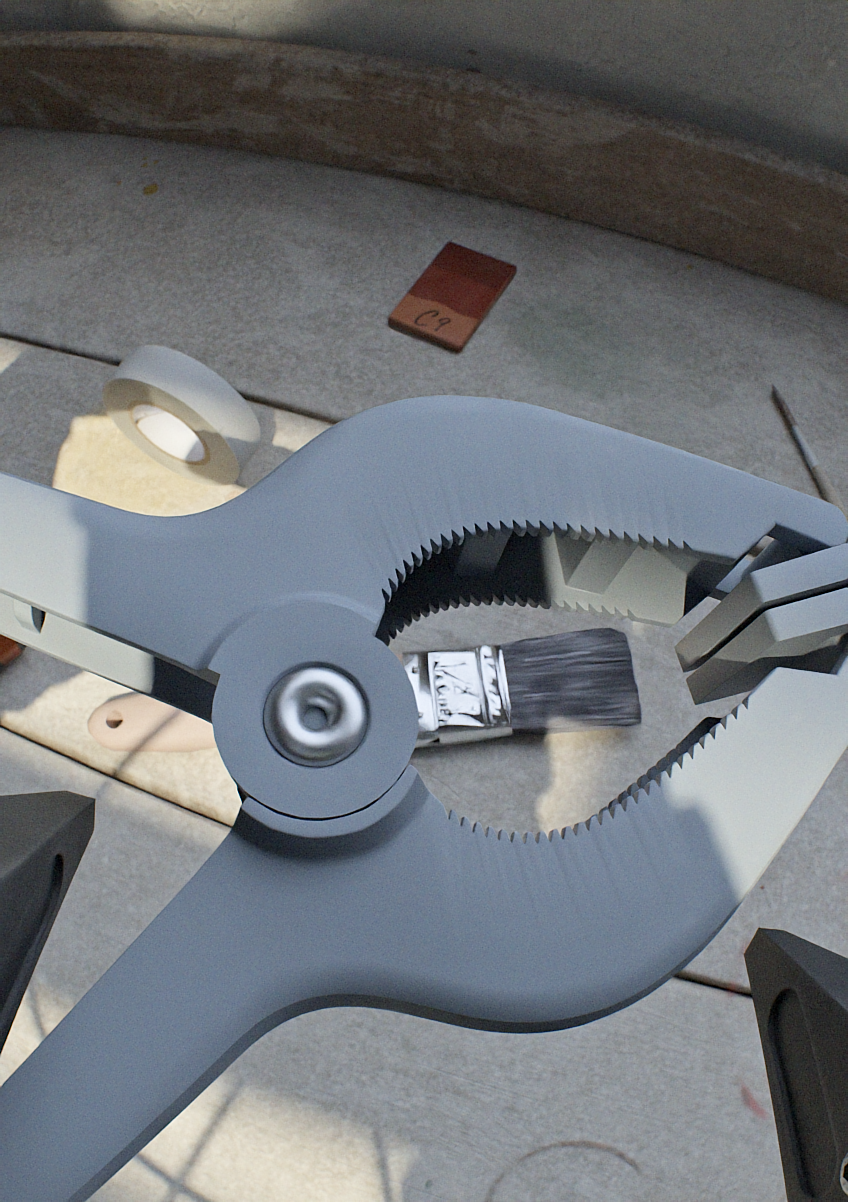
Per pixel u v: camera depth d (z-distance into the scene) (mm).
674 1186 301
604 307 482
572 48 439
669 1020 331
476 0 430
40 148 556
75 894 352
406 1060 326
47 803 102
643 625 404
